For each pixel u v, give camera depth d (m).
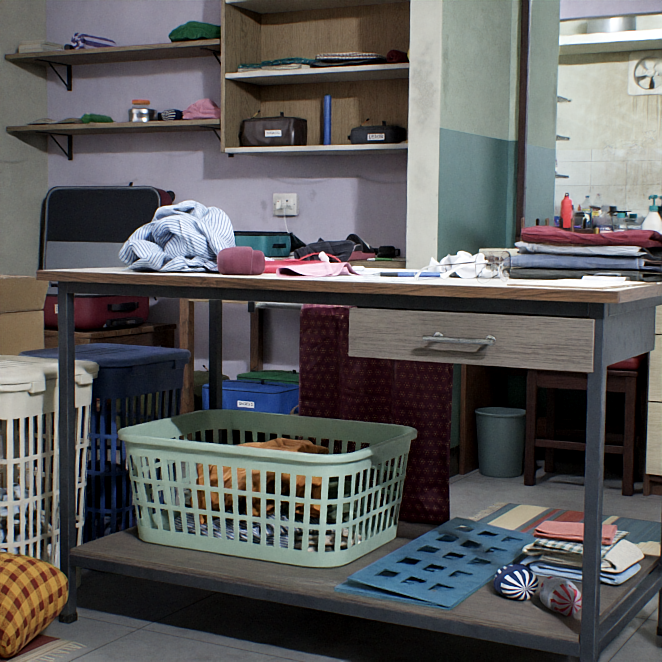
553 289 1.990
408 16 4.579
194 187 5.100
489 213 4.309
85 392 2.775
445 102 3.915
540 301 2.033
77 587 2.821
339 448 2.957
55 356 2.941
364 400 2.896
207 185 5.069
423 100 3.905
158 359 2.985
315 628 2.560
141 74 5.185
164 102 5.140
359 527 2.729
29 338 3.252
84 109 5.342
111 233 5.163
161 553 2.524
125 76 5.225
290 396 4.503
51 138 5.441
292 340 4.930
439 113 3.884
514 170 4.435
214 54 4.855
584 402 4.375
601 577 2.337
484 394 4.289
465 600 2.229
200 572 2.405
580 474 4.191
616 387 3.855
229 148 4.688
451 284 2.085
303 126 4.673
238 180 4.995
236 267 2.335
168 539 2.572
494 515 3.570
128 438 2.561
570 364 2.014
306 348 2.975
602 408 2.002
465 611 2.165
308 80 4.717
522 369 4.452
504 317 2.063
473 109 4.126
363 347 2.193
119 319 4.814
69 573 2.565
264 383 4.535
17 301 3.194
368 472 2.472
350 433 2.774
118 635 2.505
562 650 2.060
